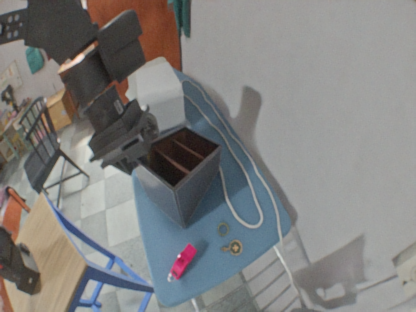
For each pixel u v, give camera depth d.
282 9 0.248
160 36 0.830
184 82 0.649
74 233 0.515
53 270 0.234
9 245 0.129
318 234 0.311
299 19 0.223
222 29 0.477
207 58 0.652
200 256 0.277
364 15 0.106
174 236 0.298
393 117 0.112
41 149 0.934
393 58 0.087
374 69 0.125
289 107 0.328
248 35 0.376
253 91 0.436
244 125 0.533
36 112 1.577
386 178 0.137
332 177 0.254
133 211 1.188
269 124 0.411
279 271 0.514
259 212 0.328
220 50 0.534
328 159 0.257
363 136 0.174
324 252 0.294
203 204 0.341
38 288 0.183
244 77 0.456
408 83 0.073
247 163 0.408
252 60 0.397
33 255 0.231
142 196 0.345
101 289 0.721
